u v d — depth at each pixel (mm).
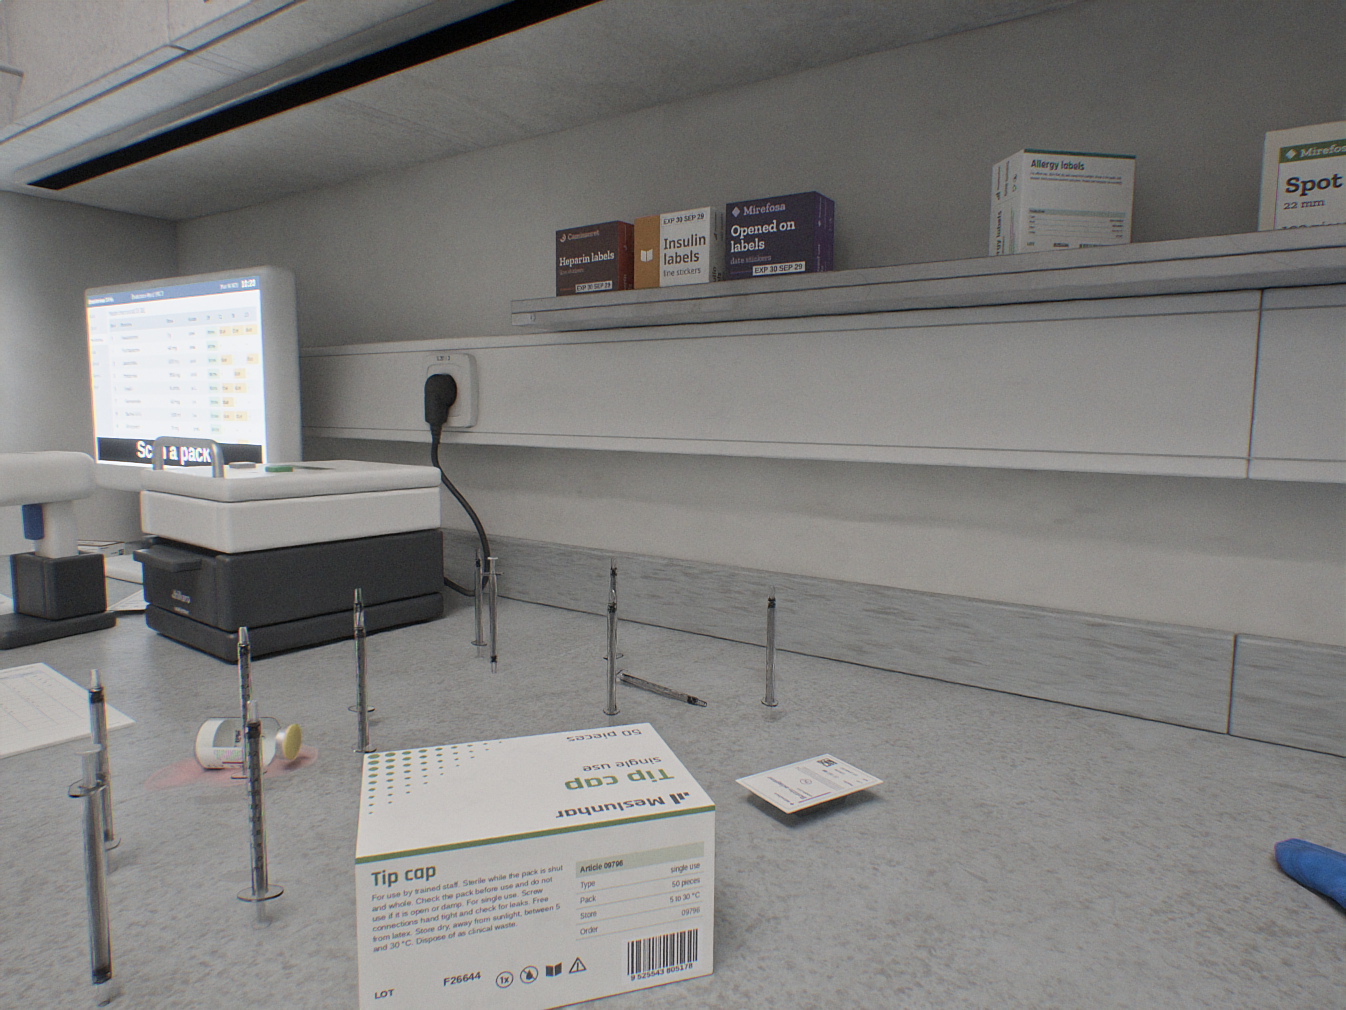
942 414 650
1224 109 575
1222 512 594
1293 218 494
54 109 869
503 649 778
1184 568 610
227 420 1042
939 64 681
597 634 833
